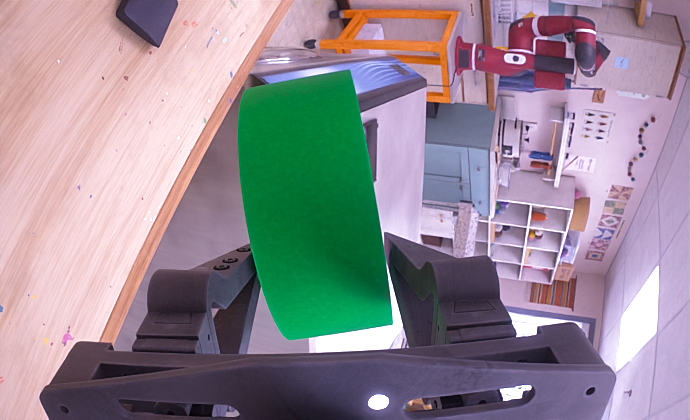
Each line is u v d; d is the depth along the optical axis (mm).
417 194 1208
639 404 2903
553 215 4419
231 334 176
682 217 2755
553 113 3483
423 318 179
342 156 181
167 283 142
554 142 3872
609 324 4656
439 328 139
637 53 2475
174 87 429
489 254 5115
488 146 3395
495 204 4036
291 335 211
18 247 292
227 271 167
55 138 313
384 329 1085
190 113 457
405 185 1086
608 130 3513
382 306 197
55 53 299
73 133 329
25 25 268
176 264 792
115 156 374
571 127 3653
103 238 372
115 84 361
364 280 187
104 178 366
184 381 101
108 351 123
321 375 101
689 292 2405
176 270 147
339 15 2656
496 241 4870
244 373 101
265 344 769
